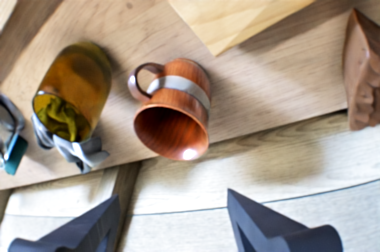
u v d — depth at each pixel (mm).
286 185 375
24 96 448
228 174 445
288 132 420
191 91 287
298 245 81
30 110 475
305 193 352
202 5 236
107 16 303
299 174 372
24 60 383
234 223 140
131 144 474
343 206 309
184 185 487
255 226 109
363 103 222
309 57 284
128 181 551
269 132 442
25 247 80
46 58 371
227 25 245
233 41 255
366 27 214
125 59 344
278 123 364
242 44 294
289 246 81
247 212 121
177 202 475
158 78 301
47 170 644
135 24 304
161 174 536
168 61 332
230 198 145
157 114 338
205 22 247
